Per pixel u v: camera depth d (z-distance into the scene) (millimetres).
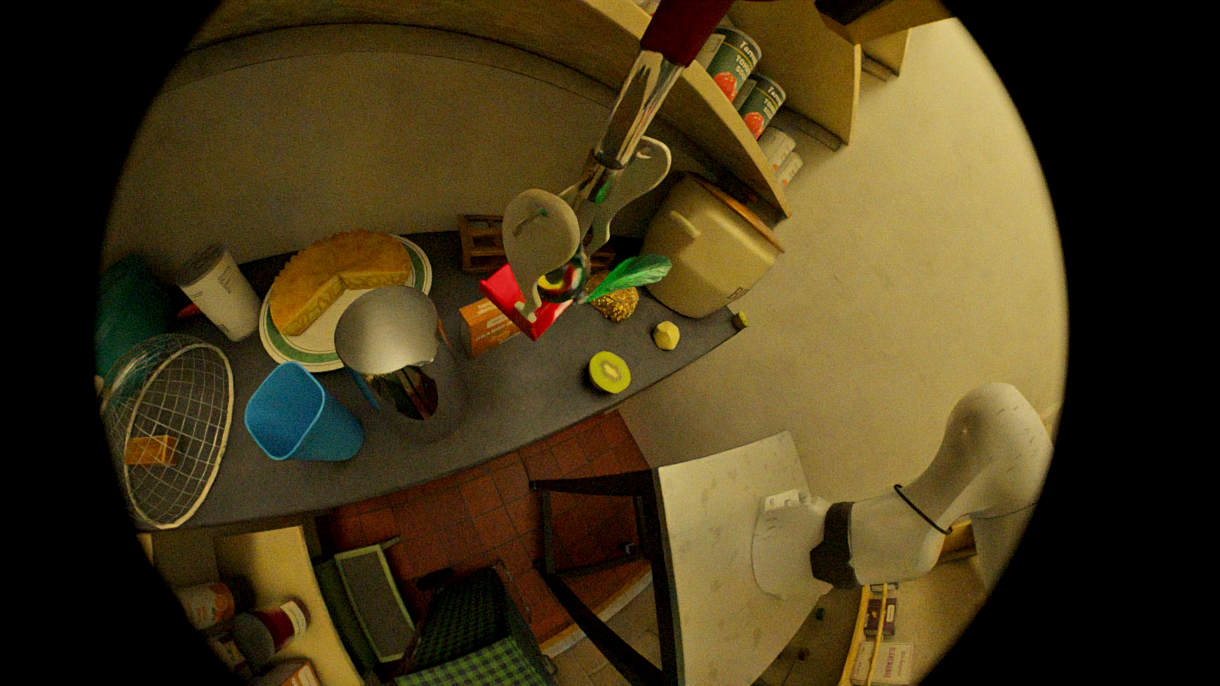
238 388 100
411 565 493
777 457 327
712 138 259
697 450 856
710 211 327
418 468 172
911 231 199
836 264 380
